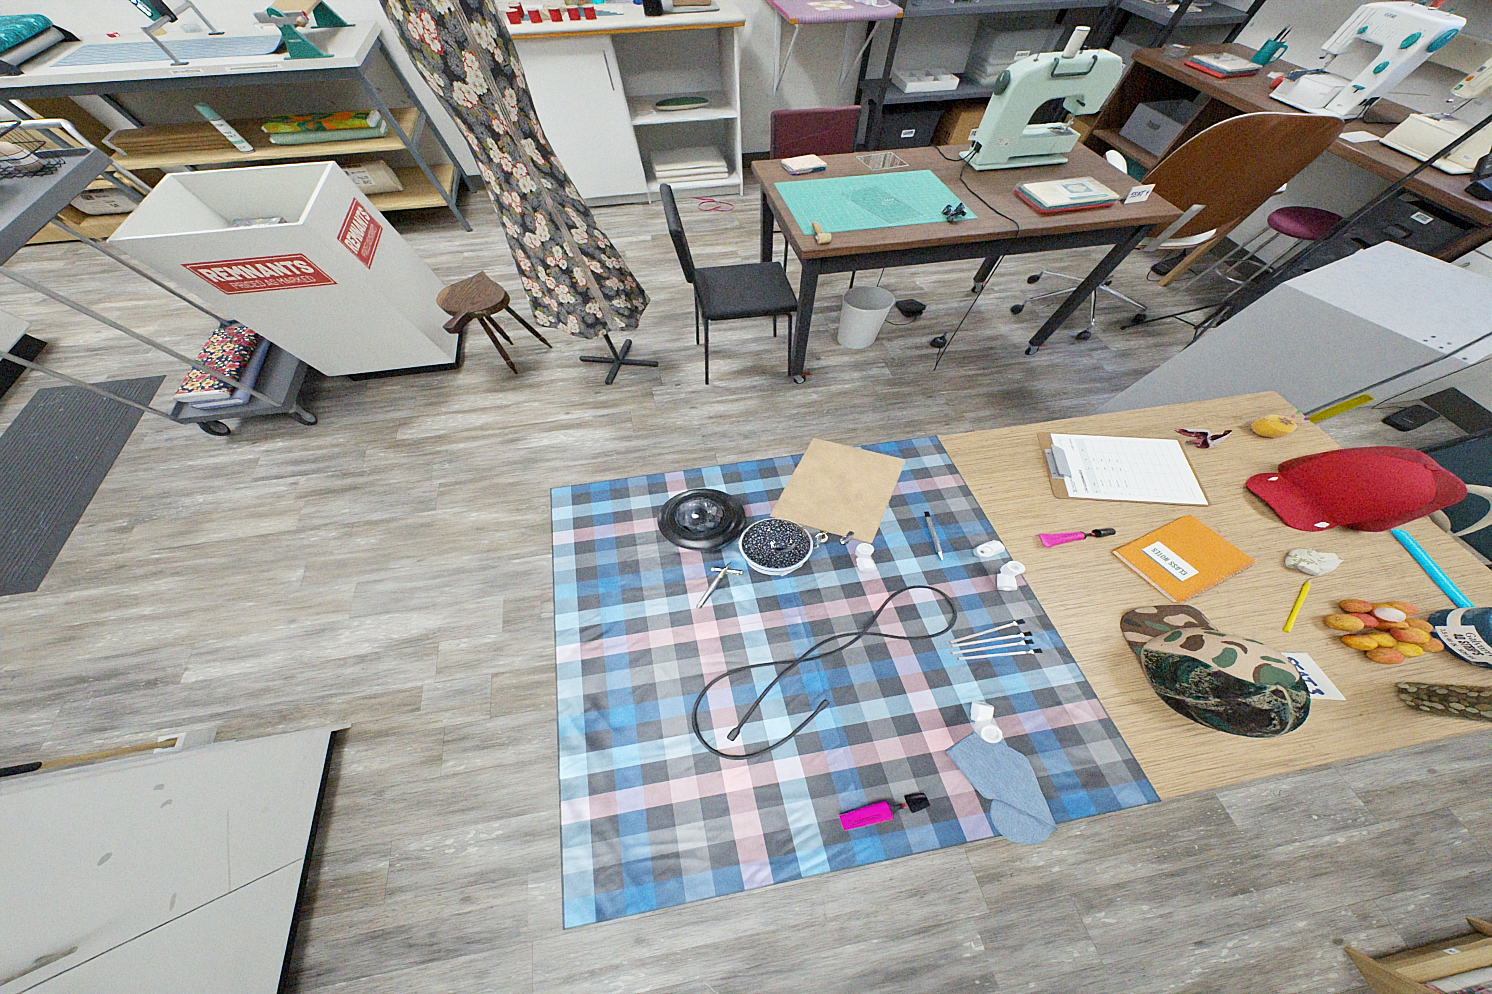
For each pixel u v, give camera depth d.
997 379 1.988
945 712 0.634
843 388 1.964
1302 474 0.790
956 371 2.016
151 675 1.352
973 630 0.694
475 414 1.897
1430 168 1.482
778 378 1.999
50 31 1.909
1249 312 1.085
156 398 1.956
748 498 0.823
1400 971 0.951
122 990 0.744
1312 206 2.071
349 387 1.985
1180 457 0.862
